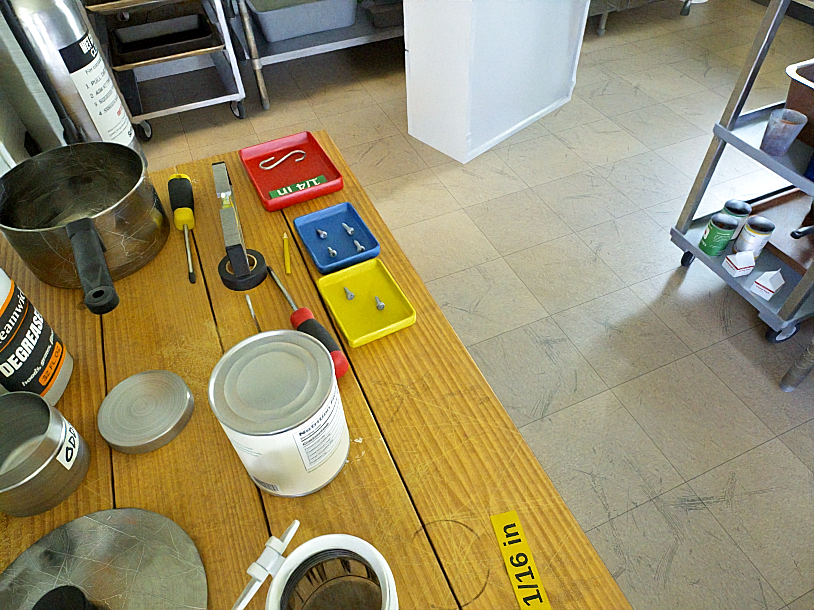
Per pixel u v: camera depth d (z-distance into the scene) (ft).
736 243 5.493
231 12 9.298
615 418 4.938
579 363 5.353
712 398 5.045
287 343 1.554
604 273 6.164
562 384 5.198
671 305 5.815
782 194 5.942
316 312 2.134
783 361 5.294
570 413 4.987
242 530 1.580
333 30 8.903
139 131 8.110
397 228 6.799
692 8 11.104
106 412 1.801
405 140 8.141
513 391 5.163
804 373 4.801
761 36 4.262
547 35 7.530
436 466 1.692
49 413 1.708
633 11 11.097
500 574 1.479
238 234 2.143
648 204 6.958
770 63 9.408
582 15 7.801
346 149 8.028
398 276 2.252
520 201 7.081
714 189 7.121
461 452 1.721
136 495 1.660
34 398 1.647
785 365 5.262
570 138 8.036
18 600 1.414
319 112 8.774
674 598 3.952
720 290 5.937
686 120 8.267
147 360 2.003
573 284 6.065
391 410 1.830
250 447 1.421
